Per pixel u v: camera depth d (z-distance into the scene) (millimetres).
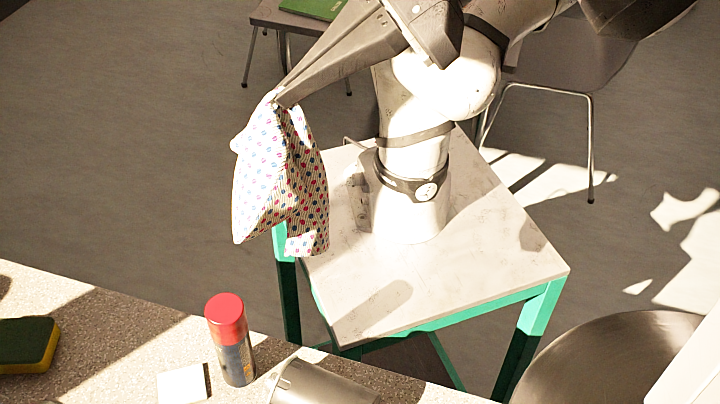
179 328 839
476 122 1826
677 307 1976
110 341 824
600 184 2358
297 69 474
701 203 2299
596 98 2733
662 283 2041
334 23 470
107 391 775
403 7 428
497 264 1027
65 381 783
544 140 2529
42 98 2653
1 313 850
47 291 877
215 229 2163
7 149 2426
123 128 2528
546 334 1898
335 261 1025
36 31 3016
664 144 2527
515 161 2438
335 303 968
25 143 2453
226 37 3013
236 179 505
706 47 3038
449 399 777
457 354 1844
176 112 2606
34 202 2234
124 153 2424
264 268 2050
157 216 2200
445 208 1073
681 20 3212
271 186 489
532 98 2723
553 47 2188
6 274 895
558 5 864
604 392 349
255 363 806
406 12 425
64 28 3040
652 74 2869
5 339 786
